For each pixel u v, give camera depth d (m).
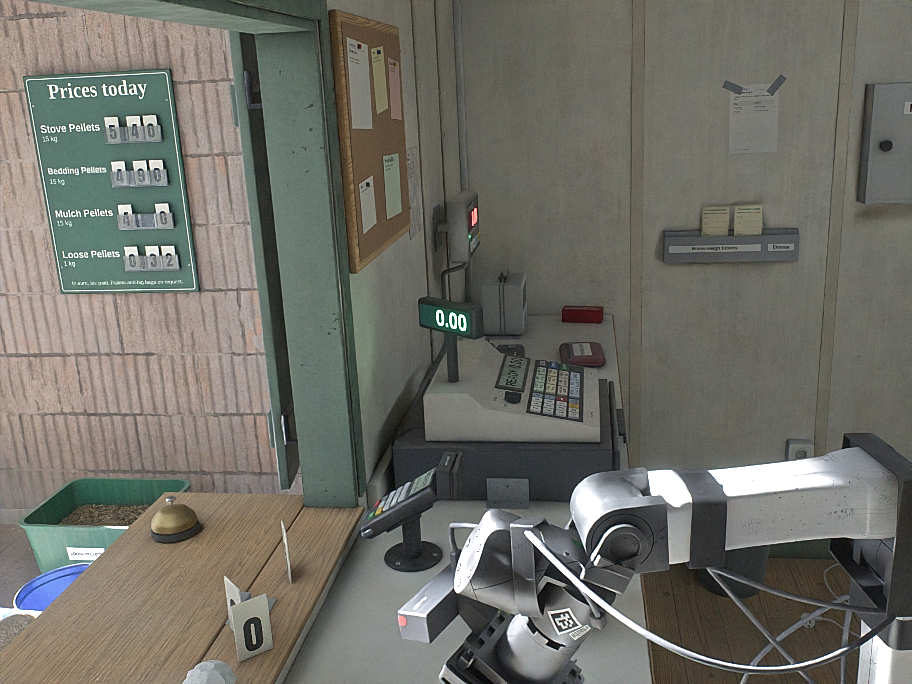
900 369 2.951
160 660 1.195
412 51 2.144
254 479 3.522
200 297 3.333
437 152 2.493
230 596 1.228
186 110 3.138
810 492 0.680
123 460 3.580
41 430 3.593
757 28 2.718
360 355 1.637
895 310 2.899
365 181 1.604
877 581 0.731
